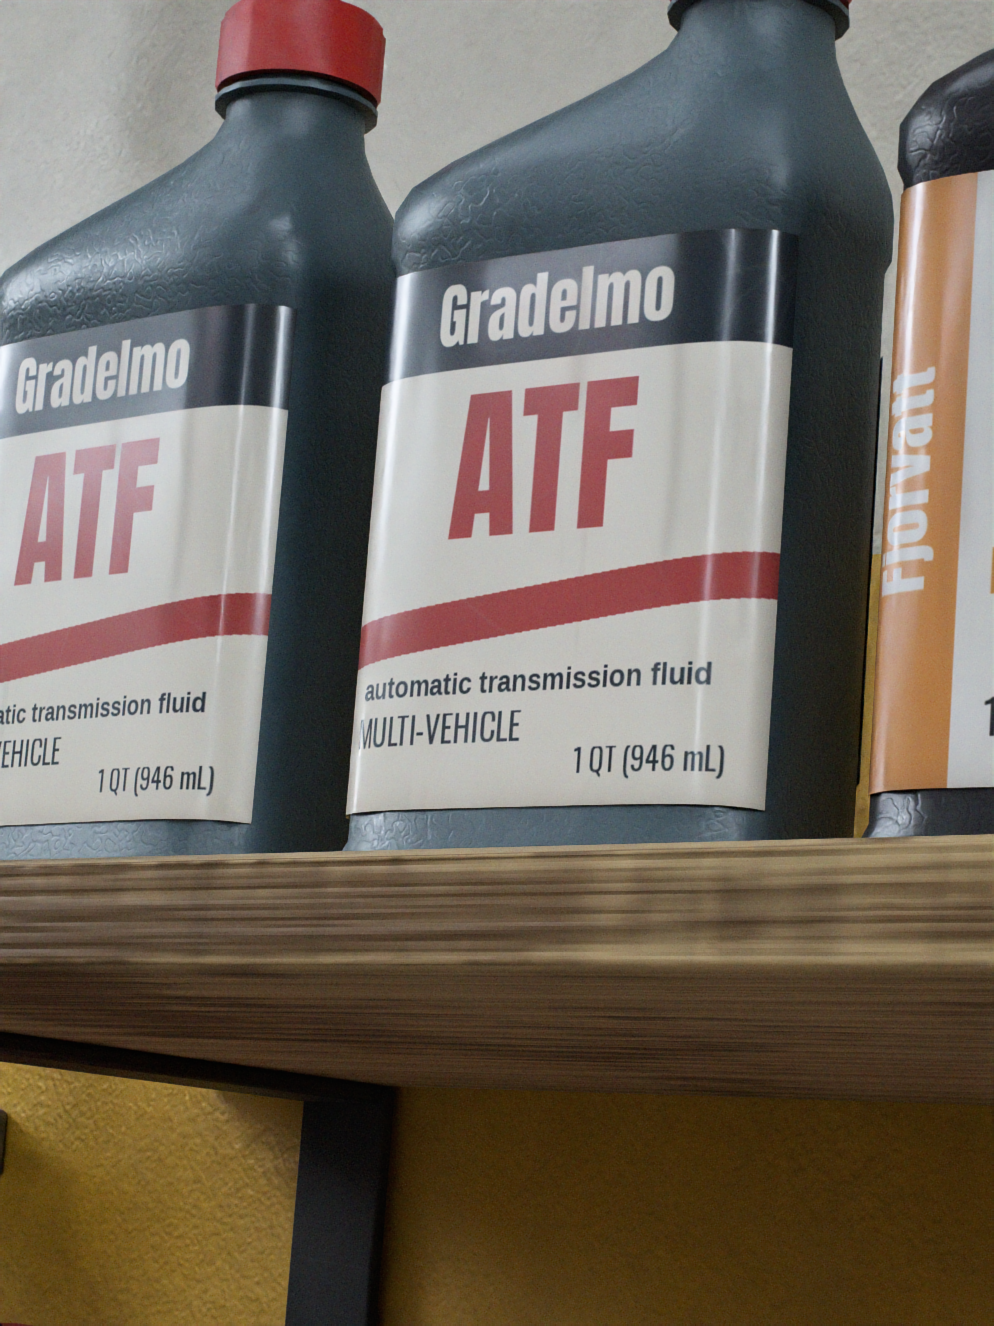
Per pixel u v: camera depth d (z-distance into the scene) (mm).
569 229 679
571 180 681
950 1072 657
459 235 696
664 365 659
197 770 717
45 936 576
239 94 765
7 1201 953
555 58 906
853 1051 621
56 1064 788
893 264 822
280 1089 832
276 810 722
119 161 1009
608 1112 826
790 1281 784
